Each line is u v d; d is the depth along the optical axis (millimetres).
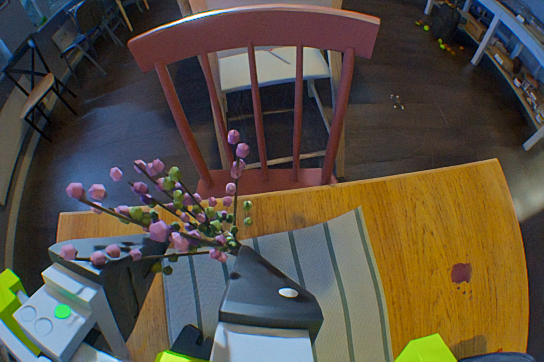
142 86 1486
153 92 1436
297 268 235
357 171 1086
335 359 186
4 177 914
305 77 625
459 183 261
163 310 217
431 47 1570
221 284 231
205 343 193
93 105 1482
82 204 1091
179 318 213
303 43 334
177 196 82
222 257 81
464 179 263
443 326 183
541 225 800
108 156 1227
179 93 1398
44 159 1300
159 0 2455
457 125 1182
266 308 51
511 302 169
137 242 78
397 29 1682
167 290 228
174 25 286
